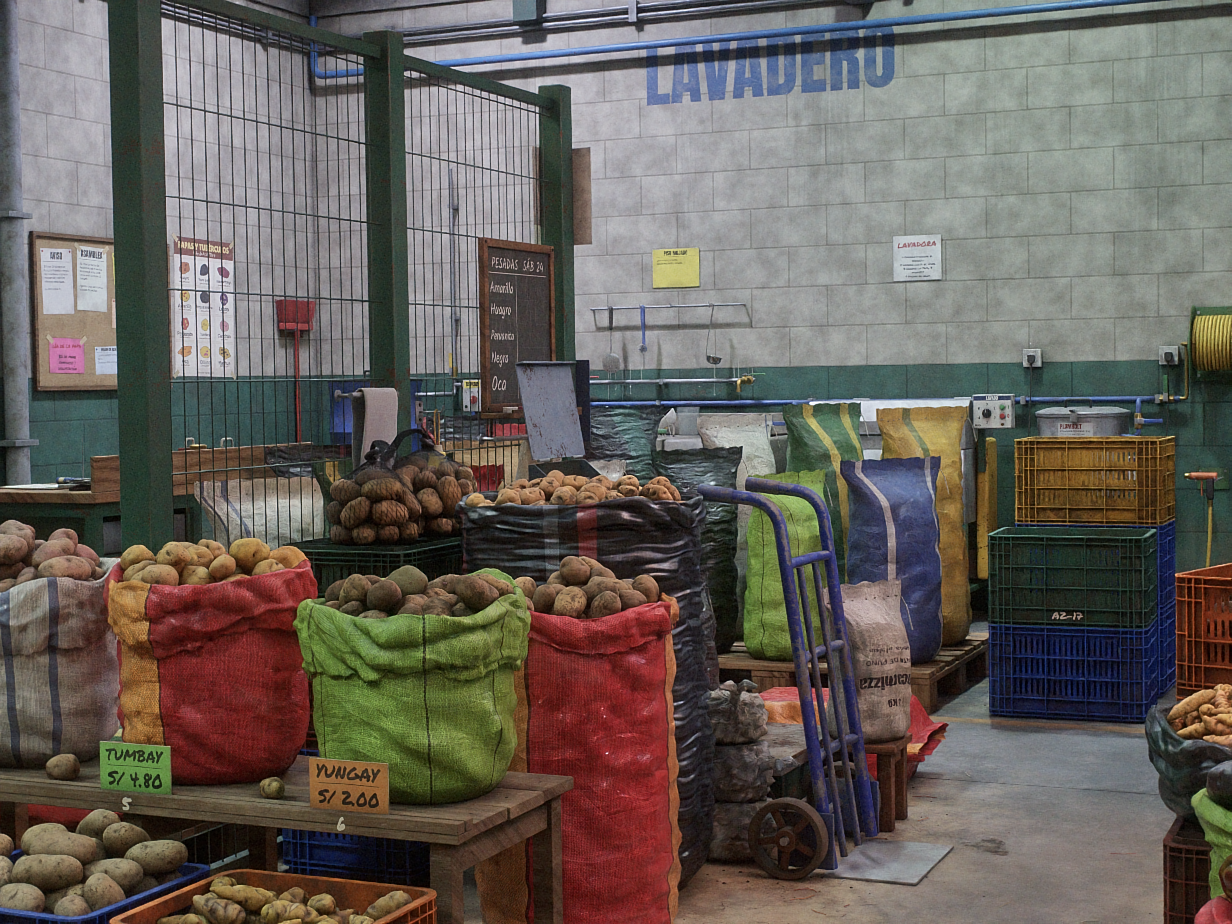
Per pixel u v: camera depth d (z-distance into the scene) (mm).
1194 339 8390
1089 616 6194
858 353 9348
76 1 8761
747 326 9578
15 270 8240
